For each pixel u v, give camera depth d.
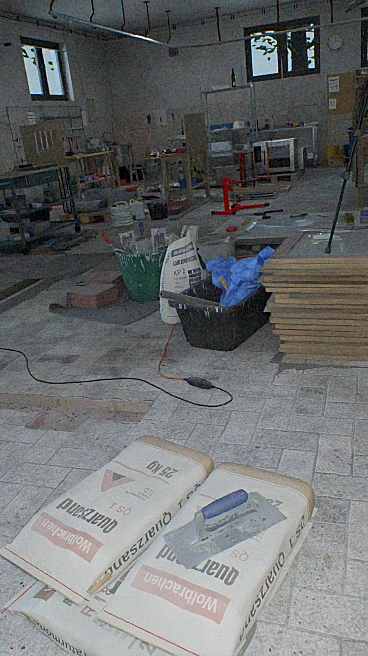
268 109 11.941
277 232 4.921
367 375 2.431
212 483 1.463
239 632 1.073
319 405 2.229
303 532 1.482
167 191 8.086
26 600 1.337
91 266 5.014
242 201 7.942
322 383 2.405
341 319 2.481
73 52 11.212
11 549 1.377
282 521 1.302
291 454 1.930
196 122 8.094
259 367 2.627
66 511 1.425
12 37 9.325
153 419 2.266
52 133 6.534
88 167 11.595
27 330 3.513
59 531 1.365
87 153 10.944
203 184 8.843
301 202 7.269
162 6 10.060
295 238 2.847
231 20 11.483
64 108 10.919
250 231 5.098
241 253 4.887
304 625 1.282
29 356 3.082
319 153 11.944
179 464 1.557
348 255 2.408
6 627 1.367
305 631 1.267
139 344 3.076
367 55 11.112
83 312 3.738
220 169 9.903
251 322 2.958
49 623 1.259
